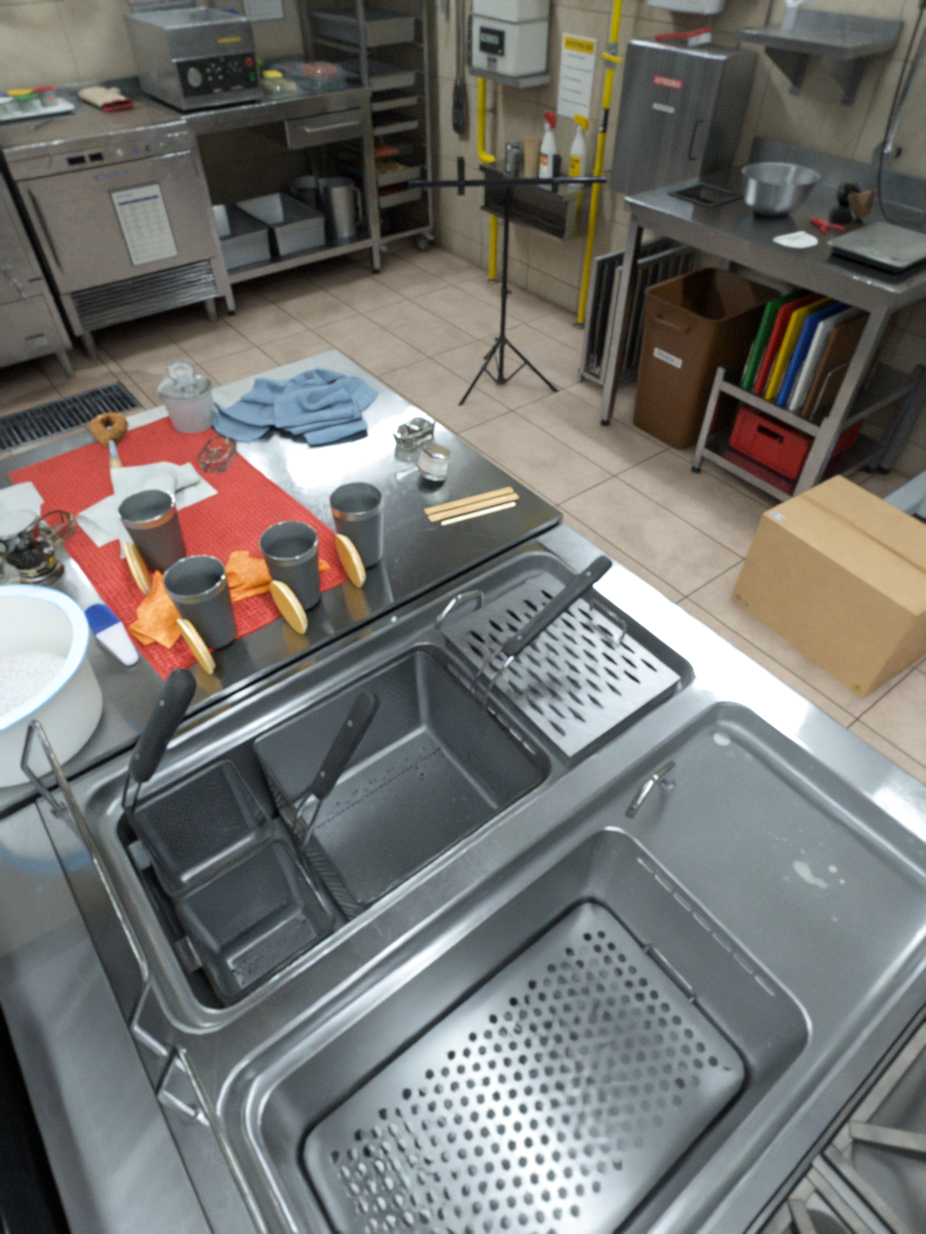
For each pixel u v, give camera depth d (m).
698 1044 0.981
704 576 2.479
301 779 1.139
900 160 2.416
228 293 3.806
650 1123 0.878
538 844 0.870
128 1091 0.689
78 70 3.456
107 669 1.028
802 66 2.514
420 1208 0.823
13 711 0.804
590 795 0.906
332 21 3.758
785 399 2.483
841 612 2.054
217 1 3.581
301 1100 0.805
